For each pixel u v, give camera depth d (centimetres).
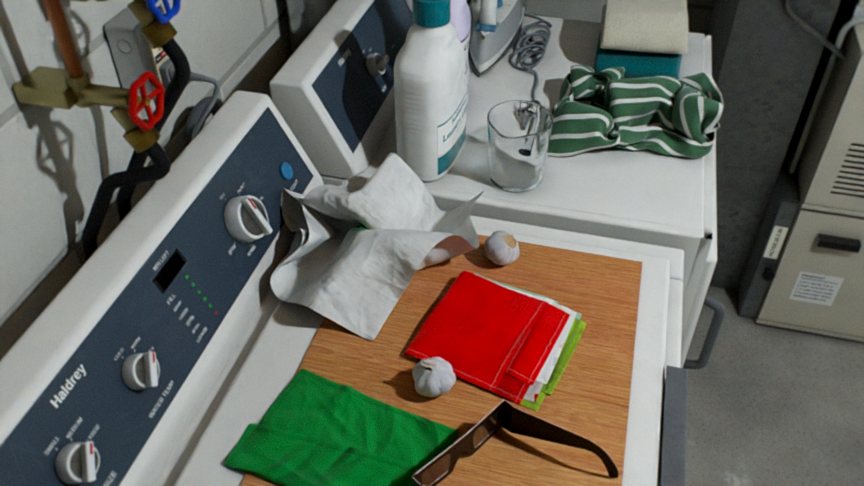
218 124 111.0
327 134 124.0
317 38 130.4
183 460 89.5
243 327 104.0
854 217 197.3
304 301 99.0
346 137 126.7
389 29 146.6
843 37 186.4
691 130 129.7
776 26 184.3
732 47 190.3
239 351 101.7
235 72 137.0
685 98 130.5
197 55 123.8
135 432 85.4
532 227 119.9
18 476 73.3
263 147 113.6
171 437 90.1
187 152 105.8
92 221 96.9
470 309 101.1
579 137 131.5
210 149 106.3
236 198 104.7
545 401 92.2
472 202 111.3
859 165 187.4
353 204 106.7
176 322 93.3
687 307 127.9
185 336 94.1
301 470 85.2
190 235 97.9
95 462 78.4
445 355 96.1
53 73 88.6
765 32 185.9
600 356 97.3
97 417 81.7
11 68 86.4
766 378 213.0
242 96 116.7
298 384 94.2
